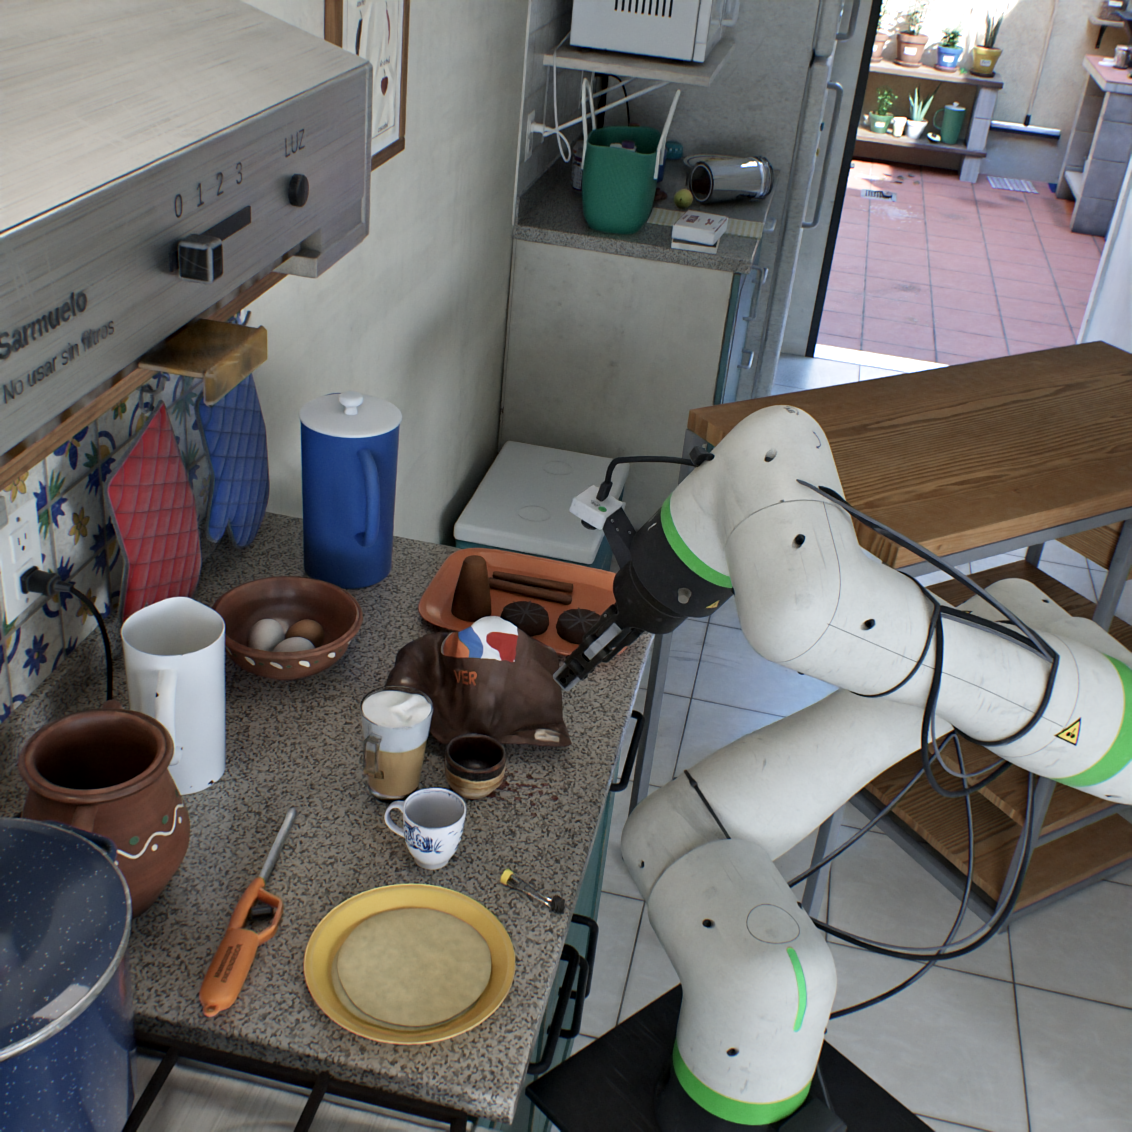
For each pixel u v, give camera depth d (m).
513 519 3.176
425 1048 1.164
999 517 1.999
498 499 3.257
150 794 1.199
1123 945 2.639
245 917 1.256
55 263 0.477
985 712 1.118
